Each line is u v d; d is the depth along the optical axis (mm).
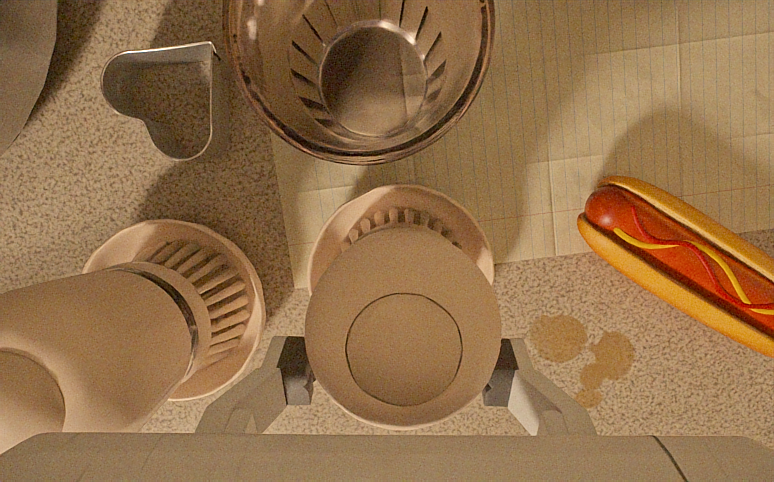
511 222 243
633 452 106
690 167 241
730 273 217
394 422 133
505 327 252
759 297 220
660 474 102
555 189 241
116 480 98
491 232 244
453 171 239
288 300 248
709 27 231
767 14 230
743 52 233
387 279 126
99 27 226
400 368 128
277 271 245
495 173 239
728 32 231
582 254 247
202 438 109
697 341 256
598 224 219
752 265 220
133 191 238
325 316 130
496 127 236
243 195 239
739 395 261
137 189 238
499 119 235
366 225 223
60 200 238
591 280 249
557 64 232
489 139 237
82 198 238
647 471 102
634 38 231
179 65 229
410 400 130
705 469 103
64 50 227
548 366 256
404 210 235
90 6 224
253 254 244
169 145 225
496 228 244
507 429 261
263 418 139
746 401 261
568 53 231
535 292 250
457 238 237
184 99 232
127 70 220
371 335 127
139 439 108
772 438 265
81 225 240
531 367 142
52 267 243
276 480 99
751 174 242
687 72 234
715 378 259
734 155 240
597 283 250
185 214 240
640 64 233
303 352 147
